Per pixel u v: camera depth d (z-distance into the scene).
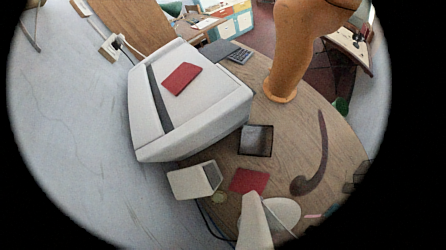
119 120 0.232
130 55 0.608
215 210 0.159
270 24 1.734
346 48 0.310
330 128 0.165
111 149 0.151
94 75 0.226
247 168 0.221
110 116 0.210
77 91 0.147
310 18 0.086
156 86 0.289
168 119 0.213
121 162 0.148
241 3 1.310
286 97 0.285
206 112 0.171
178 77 0.268
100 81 0.241
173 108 0.226
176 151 0.183
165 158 0.192
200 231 0.083
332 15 0.068
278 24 0.147
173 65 0.319
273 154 0.217
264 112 0.299
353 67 0.495
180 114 0.211
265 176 0.183
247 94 0.164
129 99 0.265
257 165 0.216
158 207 0.111
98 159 0.108
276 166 0.192
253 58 0.440
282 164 0.188
